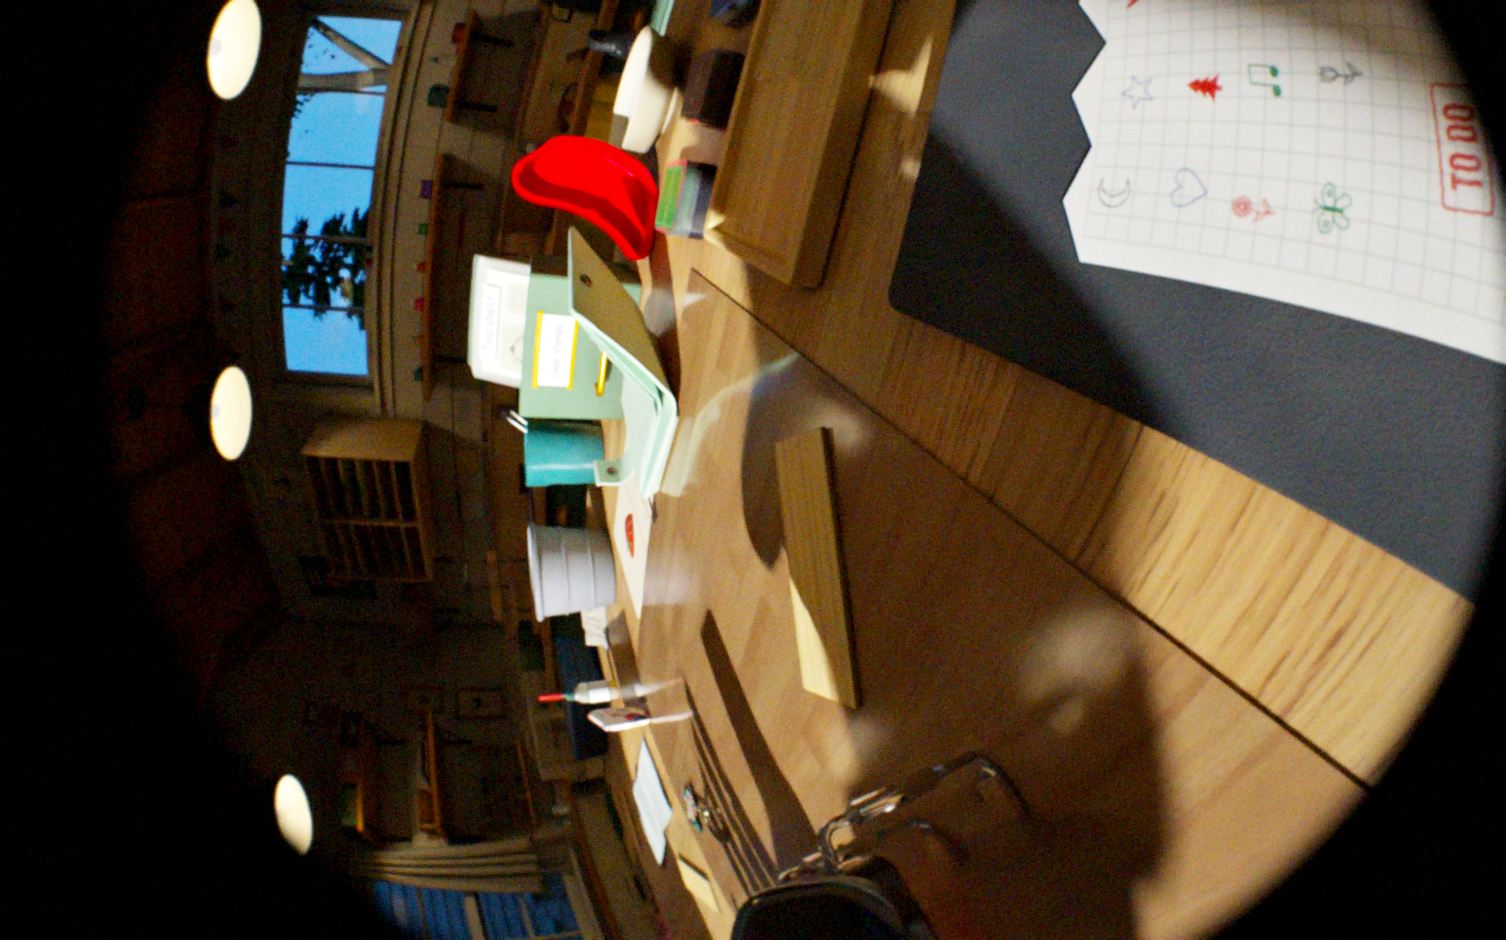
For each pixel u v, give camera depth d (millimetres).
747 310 241
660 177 406
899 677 136
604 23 1182
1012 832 91
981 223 119
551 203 356
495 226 1825
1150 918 53
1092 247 93
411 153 1547
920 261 137
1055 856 79
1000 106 114
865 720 146
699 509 278
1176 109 76
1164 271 80
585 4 1260
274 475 1575
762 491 215
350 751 1211
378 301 1658
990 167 117
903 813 125
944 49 138
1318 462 54
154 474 992
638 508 400
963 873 99
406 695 1751
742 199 241
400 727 1585
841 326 177
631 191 410
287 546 1677
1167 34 75
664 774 357
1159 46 77
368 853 899
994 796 94
